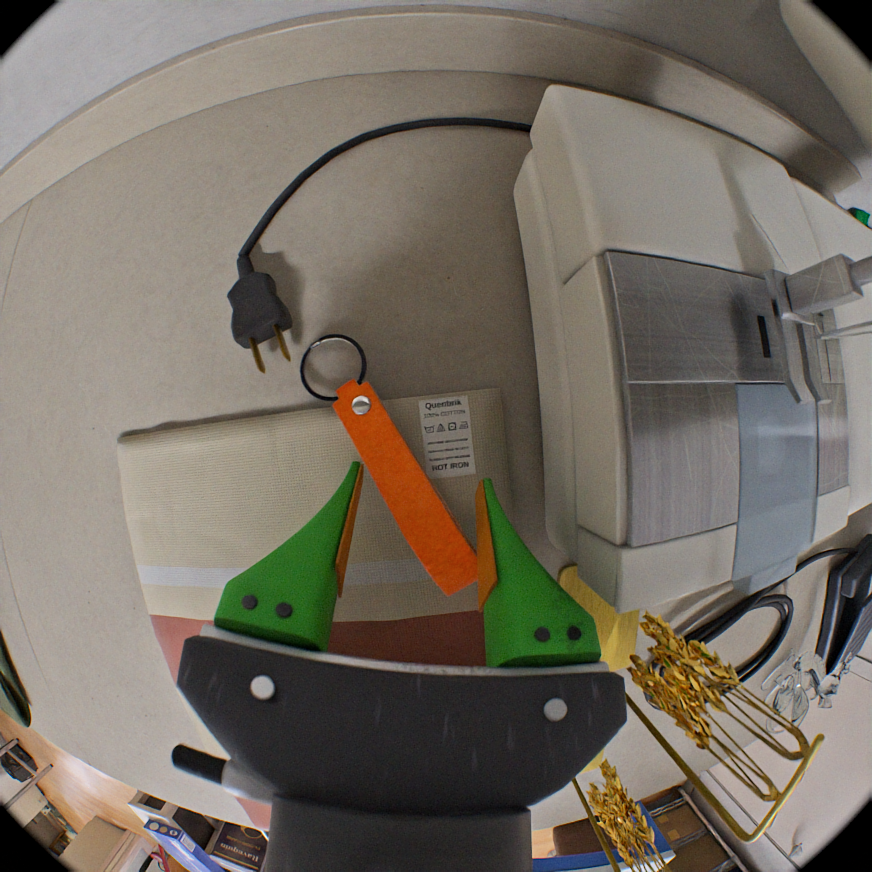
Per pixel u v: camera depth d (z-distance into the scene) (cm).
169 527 16.0
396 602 16.3
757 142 17.6
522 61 16.0
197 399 16.4
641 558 8.8
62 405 15.9
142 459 16.0
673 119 9.1
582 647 8.9
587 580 10.9
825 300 6.3
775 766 62.3
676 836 79.1
